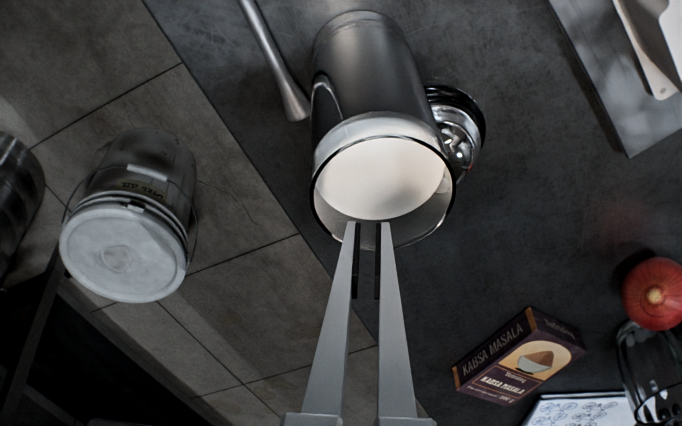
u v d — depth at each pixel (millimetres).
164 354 2045
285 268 1771
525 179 457
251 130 415
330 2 354
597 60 374
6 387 1251
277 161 435
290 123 413
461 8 359
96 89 1329
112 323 1919
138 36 1247
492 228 491
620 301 570
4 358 1871
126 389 2004
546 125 423
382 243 220
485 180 456
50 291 1499
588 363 645
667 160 449
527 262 522
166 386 2003
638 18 315
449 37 373
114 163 1291
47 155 1446
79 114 1371
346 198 298
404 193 297
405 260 512
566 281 543
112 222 1170
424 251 505
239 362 2090
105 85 1324
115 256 1236
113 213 1142
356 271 208
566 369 650
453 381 648
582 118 419
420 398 669
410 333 583
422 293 542
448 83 397
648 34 315
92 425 133
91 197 1192
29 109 1348
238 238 1679
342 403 167
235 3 351
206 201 1582
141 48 1268
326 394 162
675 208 486
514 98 406
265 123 412
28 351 1345
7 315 1711
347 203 300
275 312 1907
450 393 666
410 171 288
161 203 1236
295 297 1861
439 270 523
